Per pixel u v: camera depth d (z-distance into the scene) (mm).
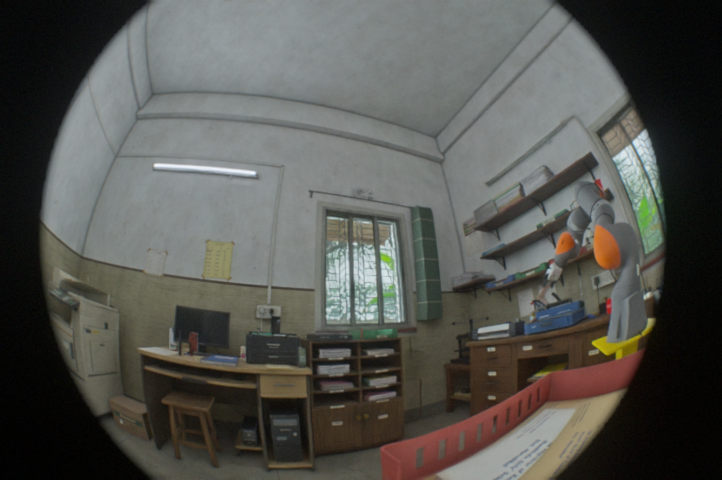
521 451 148
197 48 1727
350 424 1386
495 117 2336
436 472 186
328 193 2421
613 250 491
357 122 2961
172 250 1767
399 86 2596
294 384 1227
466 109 2749
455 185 3063
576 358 875
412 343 2216
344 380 1624
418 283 2418
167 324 1536
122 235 1590
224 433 1347
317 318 2017
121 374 1140
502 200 2038
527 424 212
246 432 1152
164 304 1584
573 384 241
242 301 1855
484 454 179
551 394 280
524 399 266
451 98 2704
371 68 2358
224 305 1788
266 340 1407
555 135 1579
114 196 1645
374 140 2978
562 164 1546
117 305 1369
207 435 905
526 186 1780
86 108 849
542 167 1591
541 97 1650
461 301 2599
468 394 1864
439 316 2272
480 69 2196
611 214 581
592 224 1261
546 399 279
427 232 2517
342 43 2035
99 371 765
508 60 1908
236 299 1843
